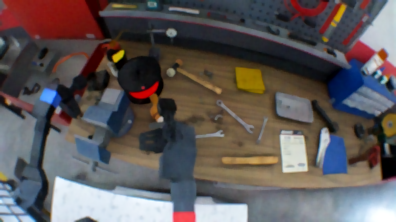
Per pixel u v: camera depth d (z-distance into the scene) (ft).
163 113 1.403
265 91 2.834
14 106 4.450
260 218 4.350
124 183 4.500
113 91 2.087
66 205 1.722
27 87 3.062
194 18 2.103
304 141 2.467
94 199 1.857
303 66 2.944
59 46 3.234
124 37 3.043
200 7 2.287
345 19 1.756
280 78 3.016
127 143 2.216
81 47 3.242
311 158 2.338
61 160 4.459
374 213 4.157
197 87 2.735
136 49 3.018
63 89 1.364
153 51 2.791
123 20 2.764
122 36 3.022
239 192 4.708
